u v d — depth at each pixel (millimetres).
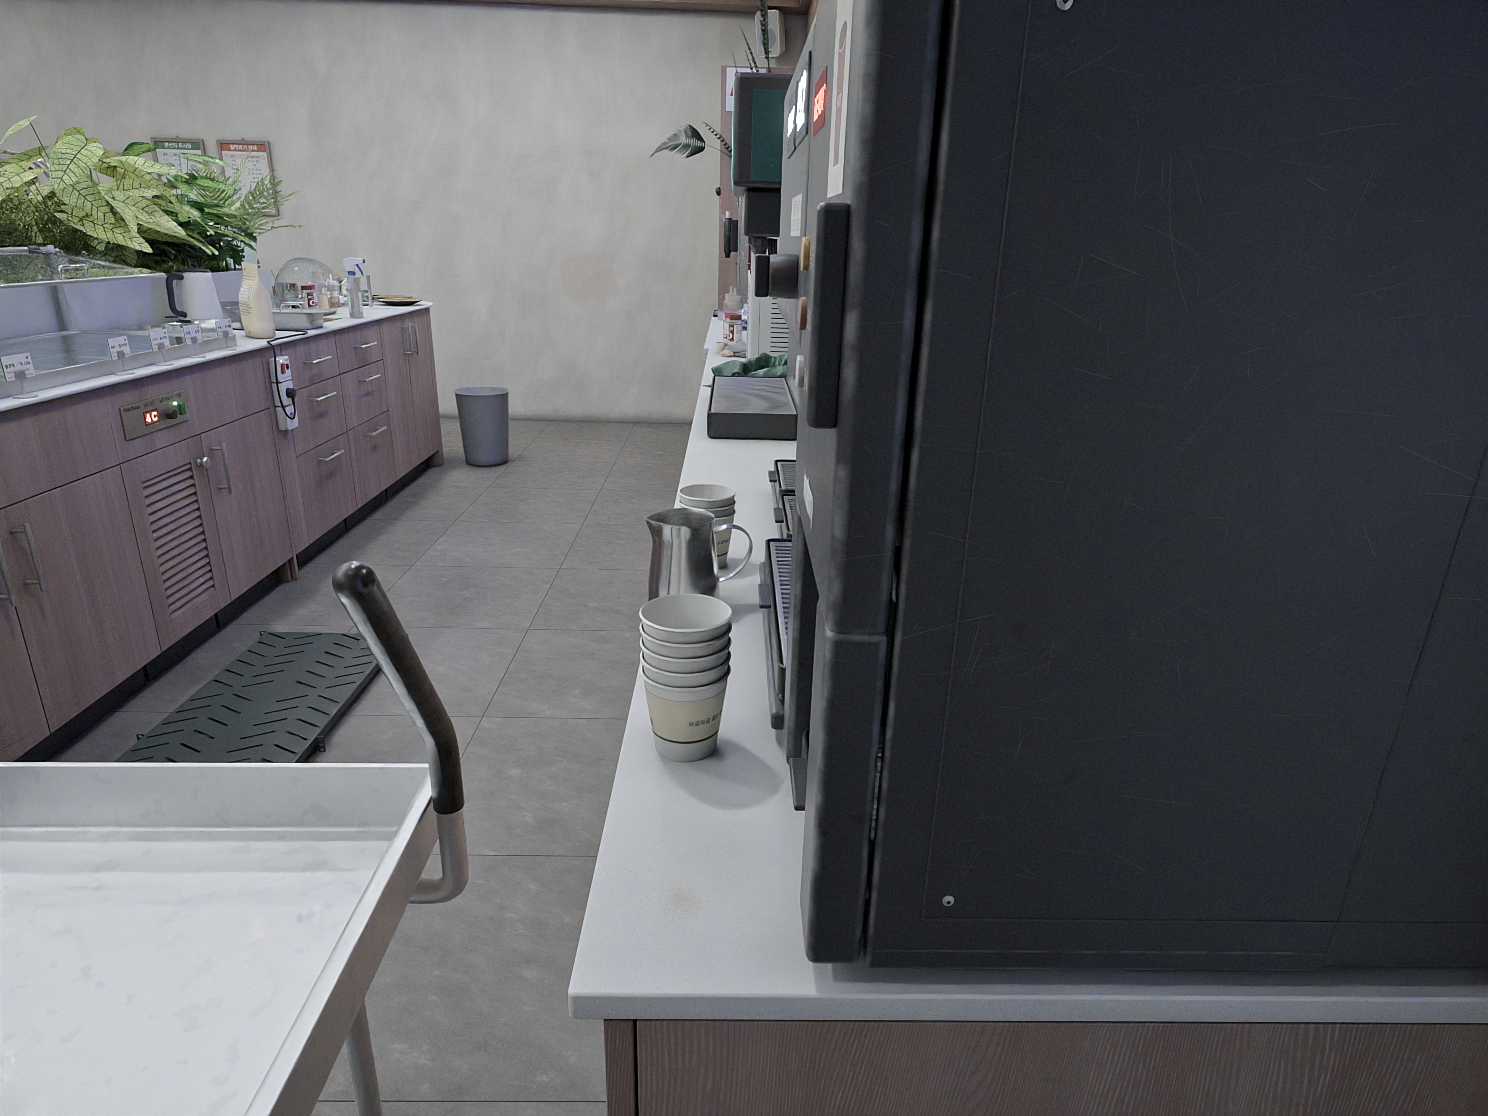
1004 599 443
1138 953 523
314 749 2351
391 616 679
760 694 858
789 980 530
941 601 442
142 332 3064
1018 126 369
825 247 391
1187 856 499
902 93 364
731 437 1911
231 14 5563
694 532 992
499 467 5174
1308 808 490
